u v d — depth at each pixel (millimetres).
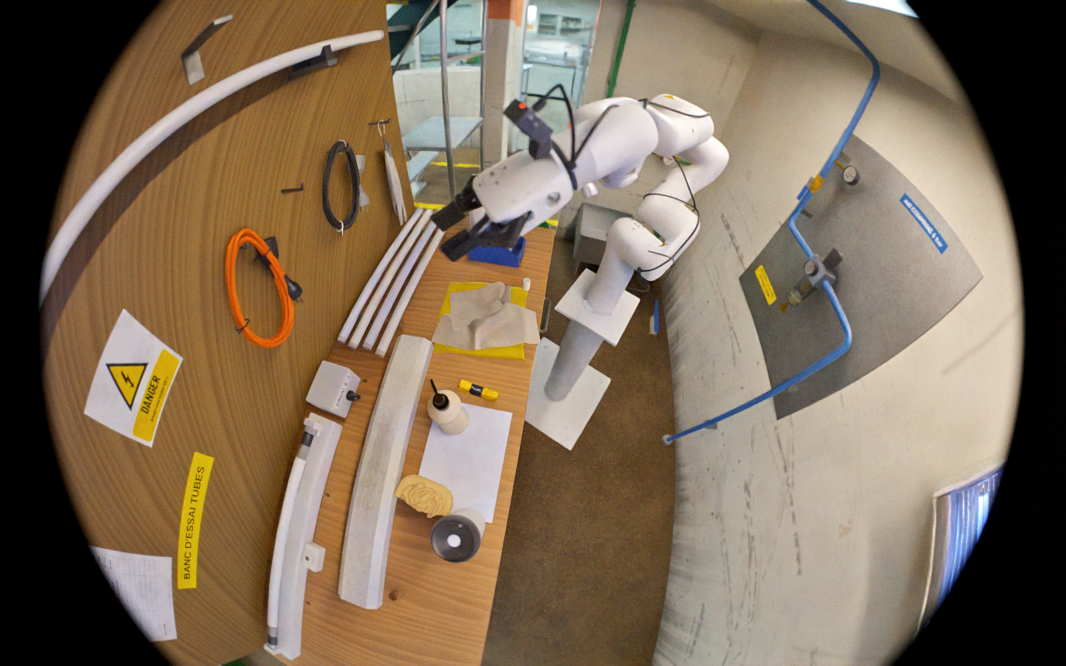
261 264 371
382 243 818
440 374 658
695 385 1401
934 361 185
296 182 402
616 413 1540
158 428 149
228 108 178
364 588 338
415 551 436
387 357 665
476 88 2504
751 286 1040
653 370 1713
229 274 272
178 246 181
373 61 450
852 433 423
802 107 586
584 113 328
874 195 364
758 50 722
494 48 1053
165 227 149
